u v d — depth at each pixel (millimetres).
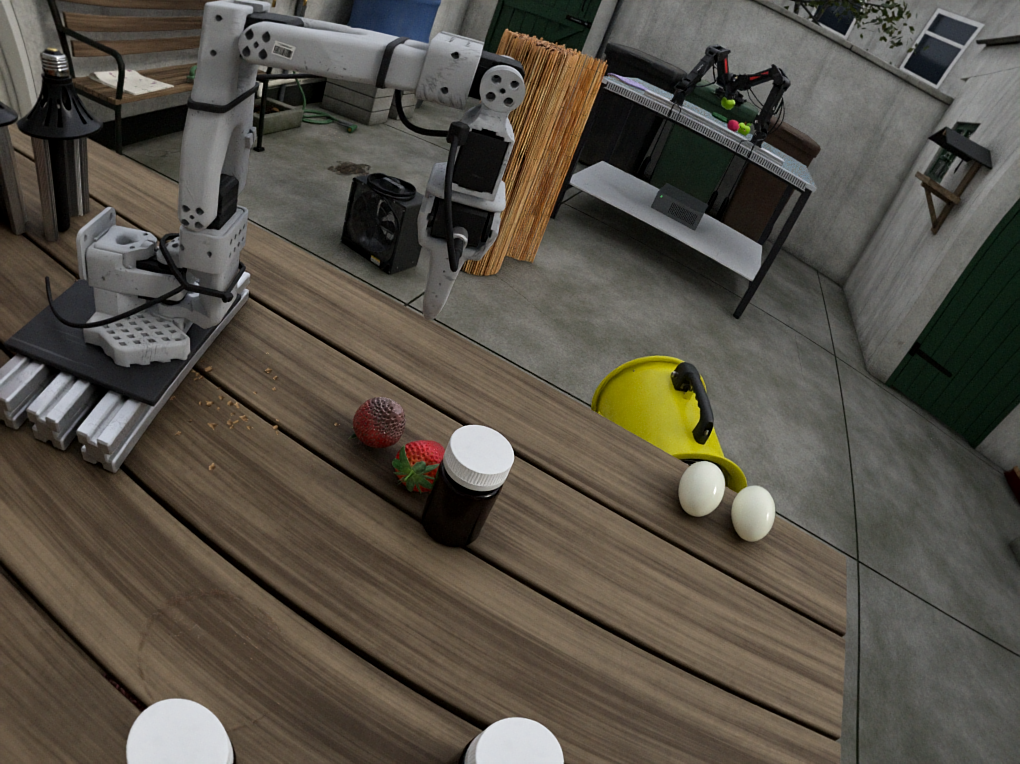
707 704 354
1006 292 2604
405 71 279
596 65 2118
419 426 476
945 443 2965
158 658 269
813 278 4364
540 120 2050
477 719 310
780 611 439
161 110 2592
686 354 2551
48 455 330
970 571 2037
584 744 312
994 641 1736
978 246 2574
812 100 3927
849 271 4485
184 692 261
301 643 310
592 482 489
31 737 215
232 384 442
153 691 254
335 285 588
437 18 4405
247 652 294
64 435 333
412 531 397
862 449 2485
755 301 3392
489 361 571
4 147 430
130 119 2438
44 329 362
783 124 3650
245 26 262
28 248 475
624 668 362
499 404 528
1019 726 1456
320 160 2949
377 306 582
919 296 2884
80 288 408
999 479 2910
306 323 528
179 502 348
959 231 2605
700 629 404
